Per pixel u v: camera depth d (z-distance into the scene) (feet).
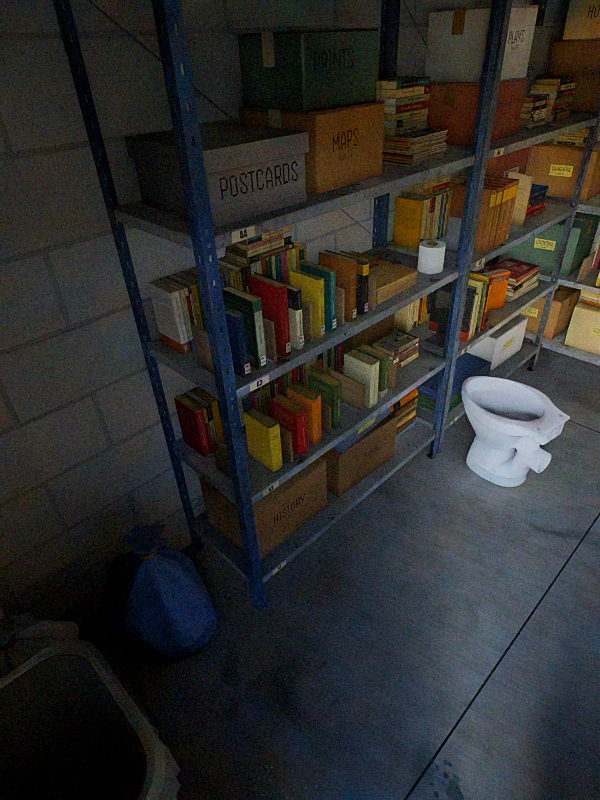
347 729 5.214
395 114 5.303
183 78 3.100
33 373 4.662
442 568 6.740
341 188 4.749
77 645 3.560
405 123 5.465
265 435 5.388
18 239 4.146
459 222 6.935
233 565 6.322
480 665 5.691
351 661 5.781
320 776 4.891
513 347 9.935
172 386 5.876
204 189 3.498
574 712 5.265
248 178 3.913
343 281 5.304
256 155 3.854
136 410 5.646
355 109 4.513
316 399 5.639
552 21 8.633
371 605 6.340
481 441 7.873
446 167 5.483
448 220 7.635
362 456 7.115
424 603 6.336
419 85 5.397
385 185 4.874
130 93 4.320
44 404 4.852
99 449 5.501
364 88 4.531
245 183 3.912
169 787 2.961
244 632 6.113
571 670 5.610
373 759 4.990
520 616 6.148
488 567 6.726
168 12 2.895
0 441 4.691
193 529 6.864
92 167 4.334
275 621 6.214
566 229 8.977
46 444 5.032
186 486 6.606
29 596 5.597
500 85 6.043
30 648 4.663
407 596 6.424
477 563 6.783
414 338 7.324
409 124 5.520
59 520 5.491
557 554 6.852
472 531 7.221
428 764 4.938
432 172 5.336
